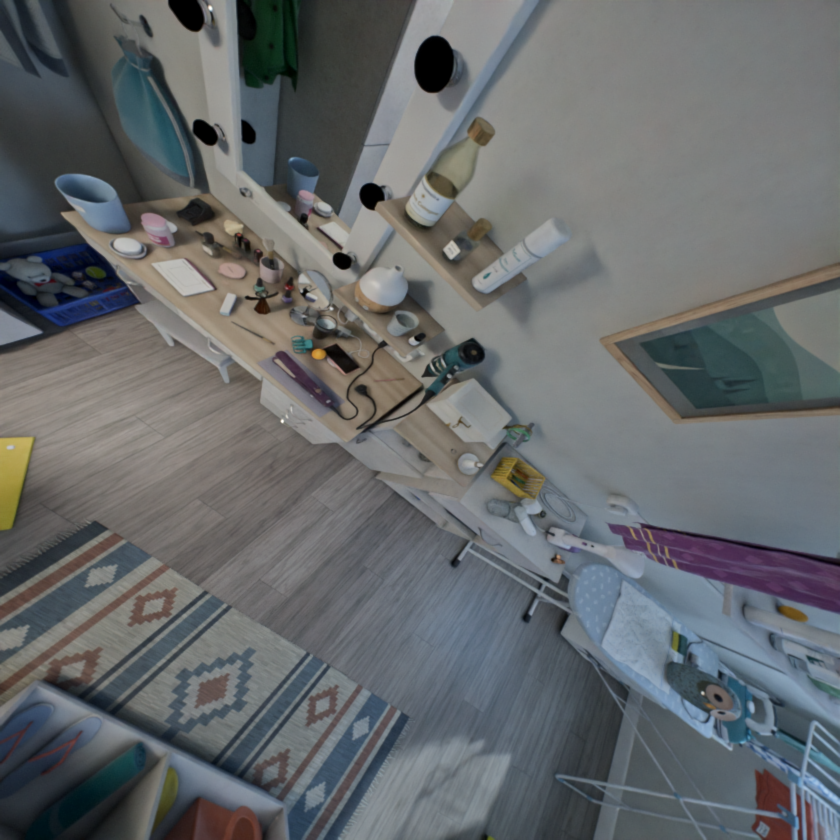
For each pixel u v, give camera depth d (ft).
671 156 1.280
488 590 6.226
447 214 1.845
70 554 3.691
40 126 3.260
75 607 3.585
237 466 4.803
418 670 5.147
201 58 2.078
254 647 4.232
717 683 3.536
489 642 5.897
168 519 4.223
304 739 4.188
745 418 1.897
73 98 3.211
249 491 4.777
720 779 5.518
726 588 2.867
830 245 1.221
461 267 1.753
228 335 3.048
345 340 3.666
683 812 5.436
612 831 5.656
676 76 1.123
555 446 3.412
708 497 2.671
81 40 2.754
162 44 2.294
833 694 2.938
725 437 2.134
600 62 1.198
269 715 4.094
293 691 4.287
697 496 2.739
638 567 3.075
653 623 4.018
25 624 3.380
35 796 2.896
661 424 2.359
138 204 3.021
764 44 0.984
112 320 4.610
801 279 1.301
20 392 3.917
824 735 5.331
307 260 3.385
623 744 6.501
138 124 2.749
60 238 4.449
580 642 6.265
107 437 4.182
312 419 3.463
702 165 1.251
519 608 6.443
